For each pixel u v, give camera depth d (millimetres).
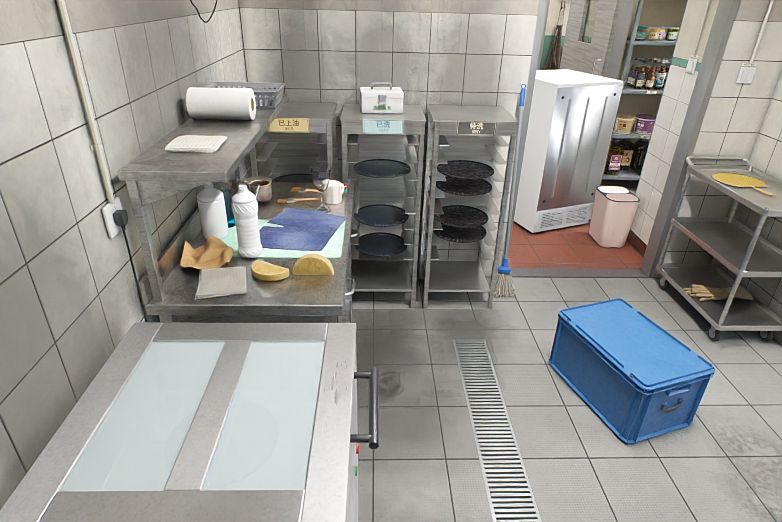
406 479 2001
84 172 1228
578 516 1877
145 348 1311
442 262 3309
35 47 1047
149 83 1580
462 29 2697
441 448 2140
